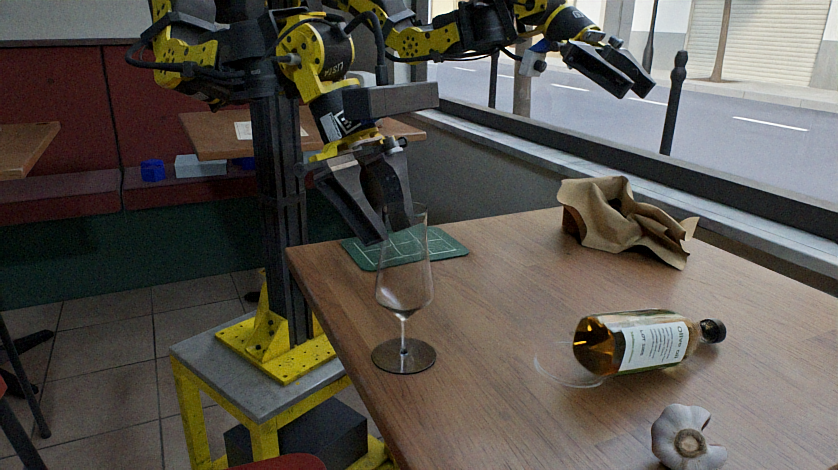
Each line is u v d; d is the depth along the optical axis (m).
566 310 0.707
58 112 2.301
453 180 1.967
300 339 1.103
